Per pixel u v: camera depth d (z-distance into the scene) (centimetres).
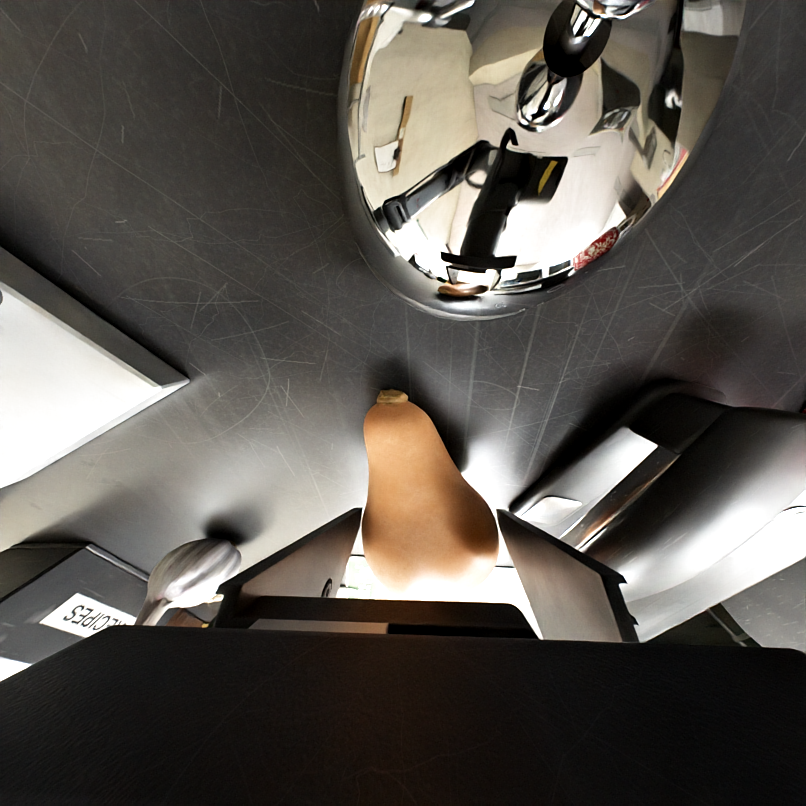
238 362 10.1
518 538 8.2
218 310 8.9
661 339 9.1
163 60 5.7
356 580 22.2
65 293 8.6
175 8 5.3
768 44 5.3
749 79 5.6
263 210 7.2
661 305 8.4
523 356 9.6
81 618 18.7
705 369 9.7
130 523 17.9
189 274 8.3
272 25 5.4
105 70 5.8
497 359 9.7
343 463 13.5
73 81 5.9
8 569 17.8
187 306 8.9
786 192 6.7
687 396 9.0
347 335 9.3
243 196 7.1
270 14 5.3
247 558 20.7
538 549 6.7
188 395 11.2
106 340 8.7
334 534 7.8
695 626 234.0
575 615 5.1
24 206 7.3
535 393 10.6
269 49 5.6
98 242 7.8
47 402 9.8
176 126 6.3
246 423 12.0
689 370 9.8
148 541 19.4
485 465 13.3
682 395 9.1
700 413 8.3
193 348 9.8
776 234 7.2
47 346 8.4
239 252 7.9
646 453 11.4
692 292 8.2
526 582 7.6
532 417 11.3
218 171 6.8
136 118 6.2
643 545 8.1
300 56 5.6
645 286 8.1
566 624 5.4
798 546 17.1
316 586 6.5
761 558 18.2
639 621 26.9
